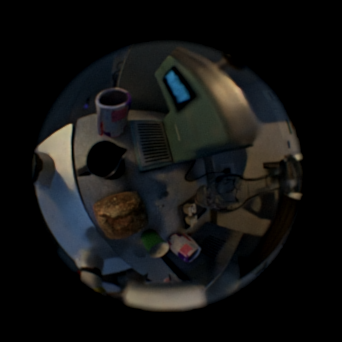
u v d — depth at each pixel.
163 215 0.317
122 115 0.143
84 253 0.131
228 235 0.280
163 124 0.296
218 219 0.480
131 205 0.189
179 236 0.314
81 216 0.195
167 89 0.074
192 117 0.067
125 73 0.085
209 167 0.460
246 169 0.281
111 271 0.182
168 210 0.331
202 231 0.395
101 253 0.200
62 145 0.141
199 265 0.185
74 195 0.189
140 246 0.249
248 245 0.234
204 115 0.056
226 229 0.327
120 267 0.229
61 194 0.141
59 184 0.138
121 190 0.239
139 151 0.238
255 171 0.239
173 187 0.350
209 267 0.156
